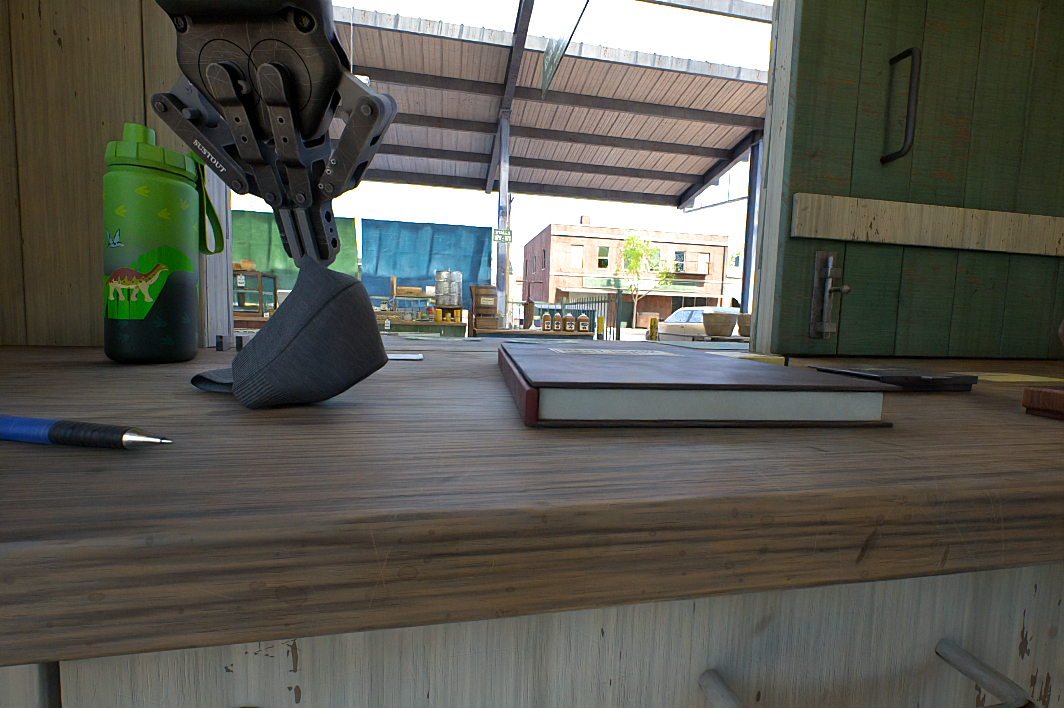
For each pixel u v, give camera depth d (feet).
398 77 24.678
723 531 0.482
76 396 0.902
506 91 24.870
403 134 30.412
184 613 0.388
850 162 2.478
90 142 1.878
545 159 33.665
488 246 27.768
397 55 23.589
